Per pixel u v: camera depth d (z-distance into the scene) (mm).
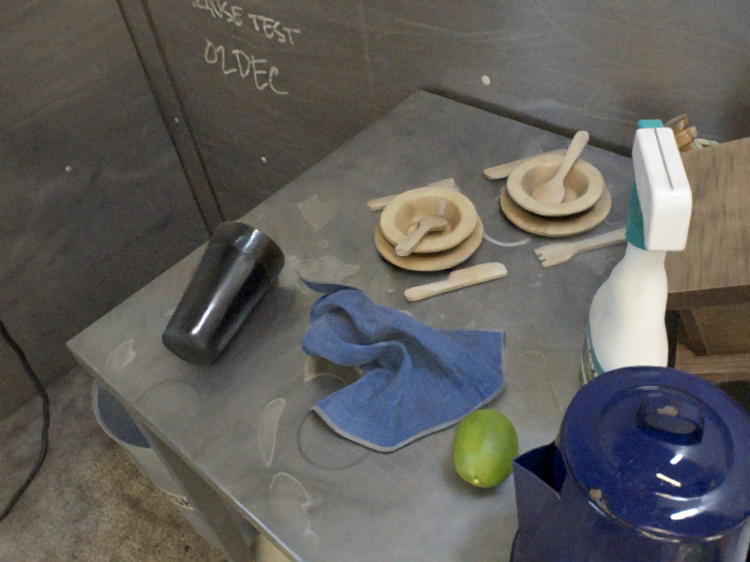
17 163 1564
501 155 908
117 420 1269
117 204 1814
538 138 927
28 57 1487
